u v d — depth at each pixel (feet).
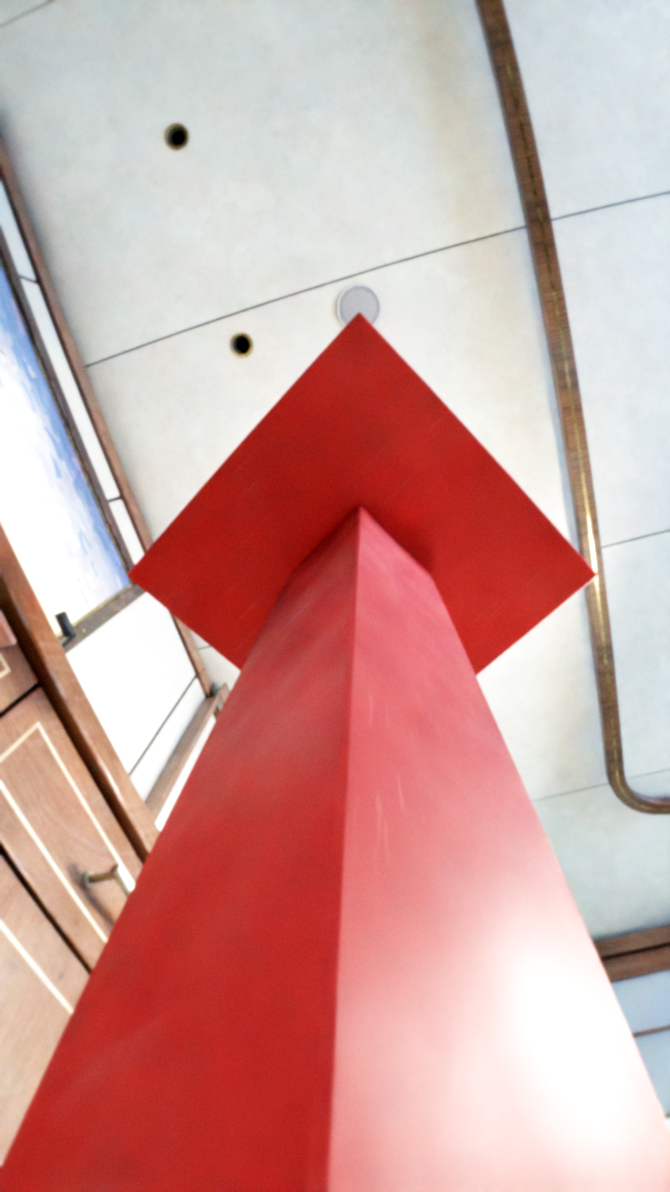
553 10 4.000
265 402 5.322
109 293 4.962
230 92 4.322
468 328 5.030
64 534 4.143
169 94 4.325
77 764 1.710
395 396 1.415
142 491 5.672
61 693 1.672
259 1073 0.188
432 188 4.594
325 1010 0.192
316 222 4.721
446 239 4.750
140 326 5.073
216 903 0.329
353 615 0.622
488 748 0.640
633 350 5.051
